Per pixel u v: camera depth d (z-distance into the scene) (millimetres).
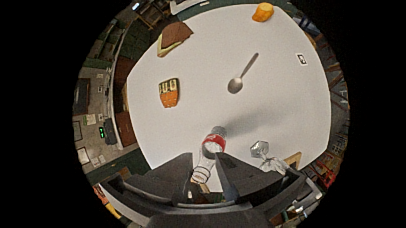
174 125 279
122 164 619
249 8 109
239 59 191
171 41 190
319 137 127
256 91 196
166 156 326
